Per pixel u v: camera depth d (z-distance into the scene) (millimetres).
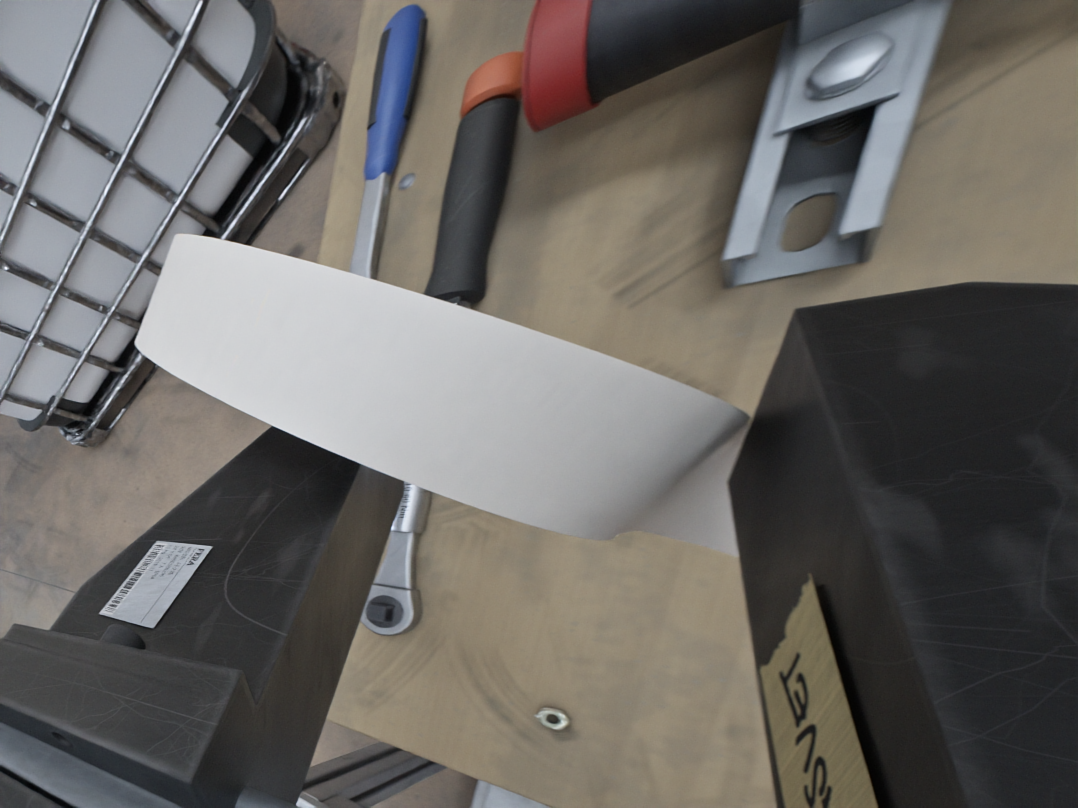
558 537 320
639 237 296
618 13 242
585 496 63
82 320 1540
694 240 279
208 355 75
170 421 1716
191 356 78
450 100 374
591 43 251
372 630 391
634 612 293
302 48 1242
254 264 68
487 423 59
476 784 1011
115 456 1945
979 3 217
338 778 491
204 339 76
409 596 370
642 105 296
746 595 59
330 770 506
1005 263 211
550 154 328
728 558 267
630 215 299
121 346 1680
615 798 297
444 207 349
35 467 2425
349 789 478
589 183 313
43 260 1350
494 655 345
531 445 59
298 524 69
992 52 215
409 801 1106
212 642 61
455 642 363
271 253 66
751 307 263
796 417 53
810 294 249
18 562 2533
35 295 1426
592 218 312
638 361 295
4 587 2646
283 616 59
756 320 262
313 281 62
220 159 1271
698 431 59
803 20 219
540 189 332
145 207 1315
